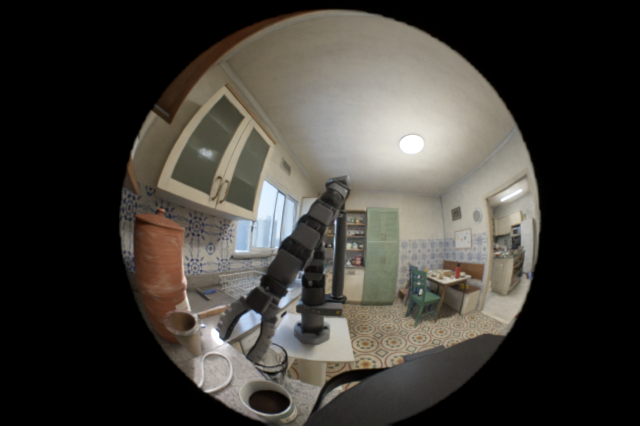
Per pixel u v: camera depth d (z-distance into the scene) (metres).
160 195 0.235
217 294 0.568
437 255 2.605
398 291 2.678
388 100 0.862
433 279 1.606
